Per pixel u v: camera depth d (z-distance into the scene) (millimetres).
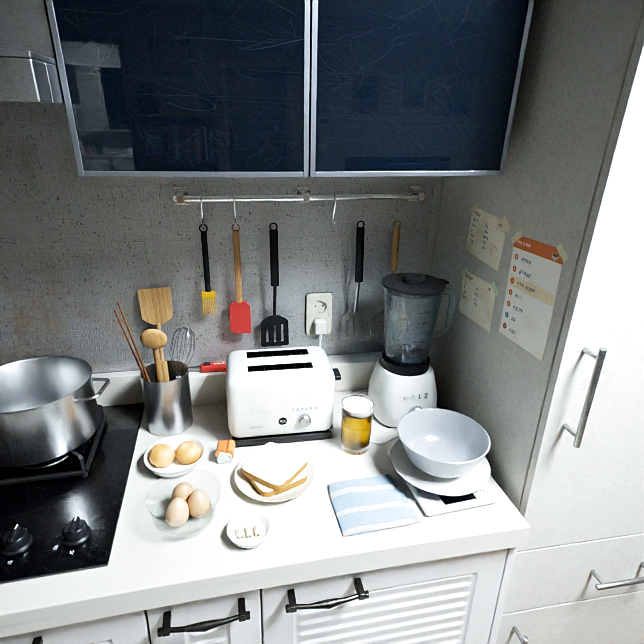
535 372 938
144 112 766
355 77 807
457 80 842
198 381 1277
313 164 847
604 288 824
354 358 1379
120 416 1240
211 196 1116
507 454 1051
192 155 803
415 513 964
